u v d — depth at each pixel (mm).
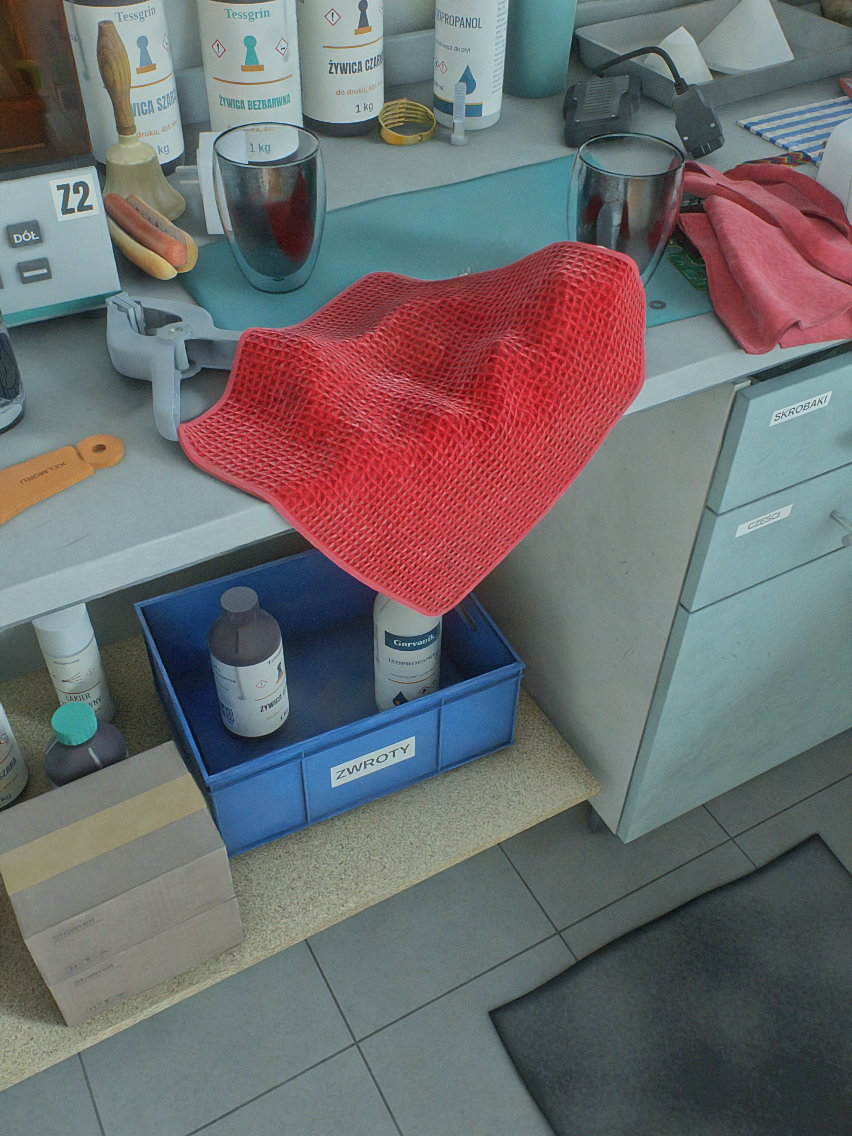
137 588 1542
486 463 757
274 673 1308
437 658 1346
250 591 1262
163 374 730
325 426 722
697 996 1350
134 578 670
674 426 1011
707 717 1280
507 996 1350
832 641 1322
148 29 936
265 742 1381
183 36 1100
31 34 1031
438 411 734
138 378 771
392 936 1405
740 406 923
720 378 841
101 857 1049
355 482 708
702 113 1045
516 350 753
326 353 755
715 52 1253
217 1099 1256
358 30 1036
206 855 1054
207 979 1167
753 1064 1292
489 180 1036
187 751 1325
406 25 1210
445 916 1426
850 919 1430
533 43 1152
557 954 1391
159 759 1133
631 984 1359
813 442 1003
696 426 982
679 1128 1238
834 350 1044
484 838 1299
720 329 851
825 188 960
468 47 1065
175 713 1240
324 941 1398
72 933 1020
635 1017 1329
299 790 1244
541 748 1398
